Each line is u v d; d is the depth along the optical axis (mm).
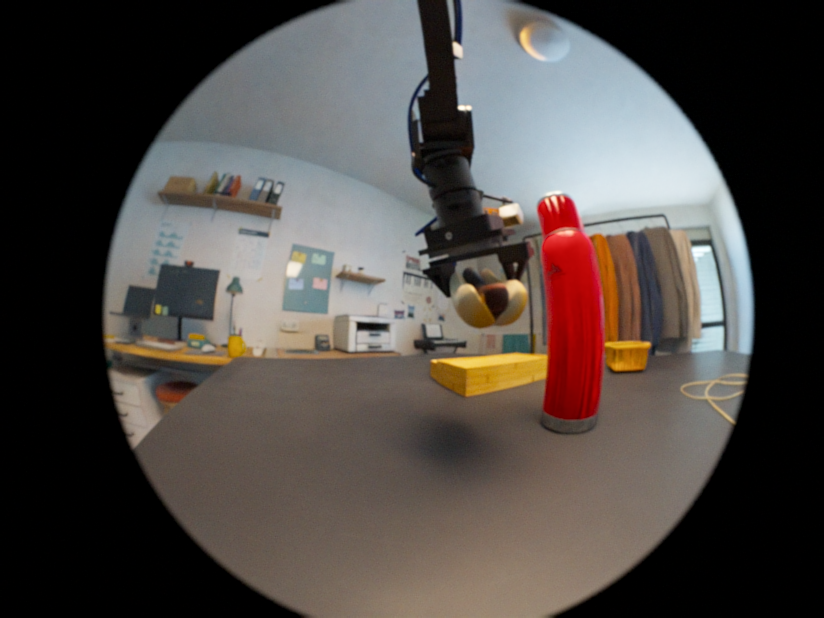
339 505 82
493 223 179
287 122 772
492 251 176
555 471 110
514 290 140
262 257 1146
